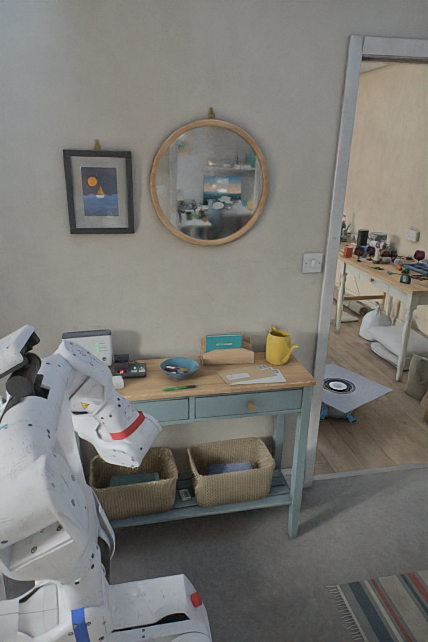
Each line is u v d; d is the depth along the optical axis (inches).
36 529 28.60
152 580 57.89
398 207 178.32
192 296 77.70
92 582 31.61
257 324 81.93
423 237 164.87
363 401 114.41
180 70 65.90
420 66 162.69
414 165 167.93
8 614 32.26
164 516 77.35
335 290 219.45
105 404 45.68
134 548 80.97
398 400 131.32
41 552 28.79
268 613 70.28
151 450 83.40
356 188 208.05
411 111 168.34
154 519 76.70
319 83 70.29
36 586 34.62
